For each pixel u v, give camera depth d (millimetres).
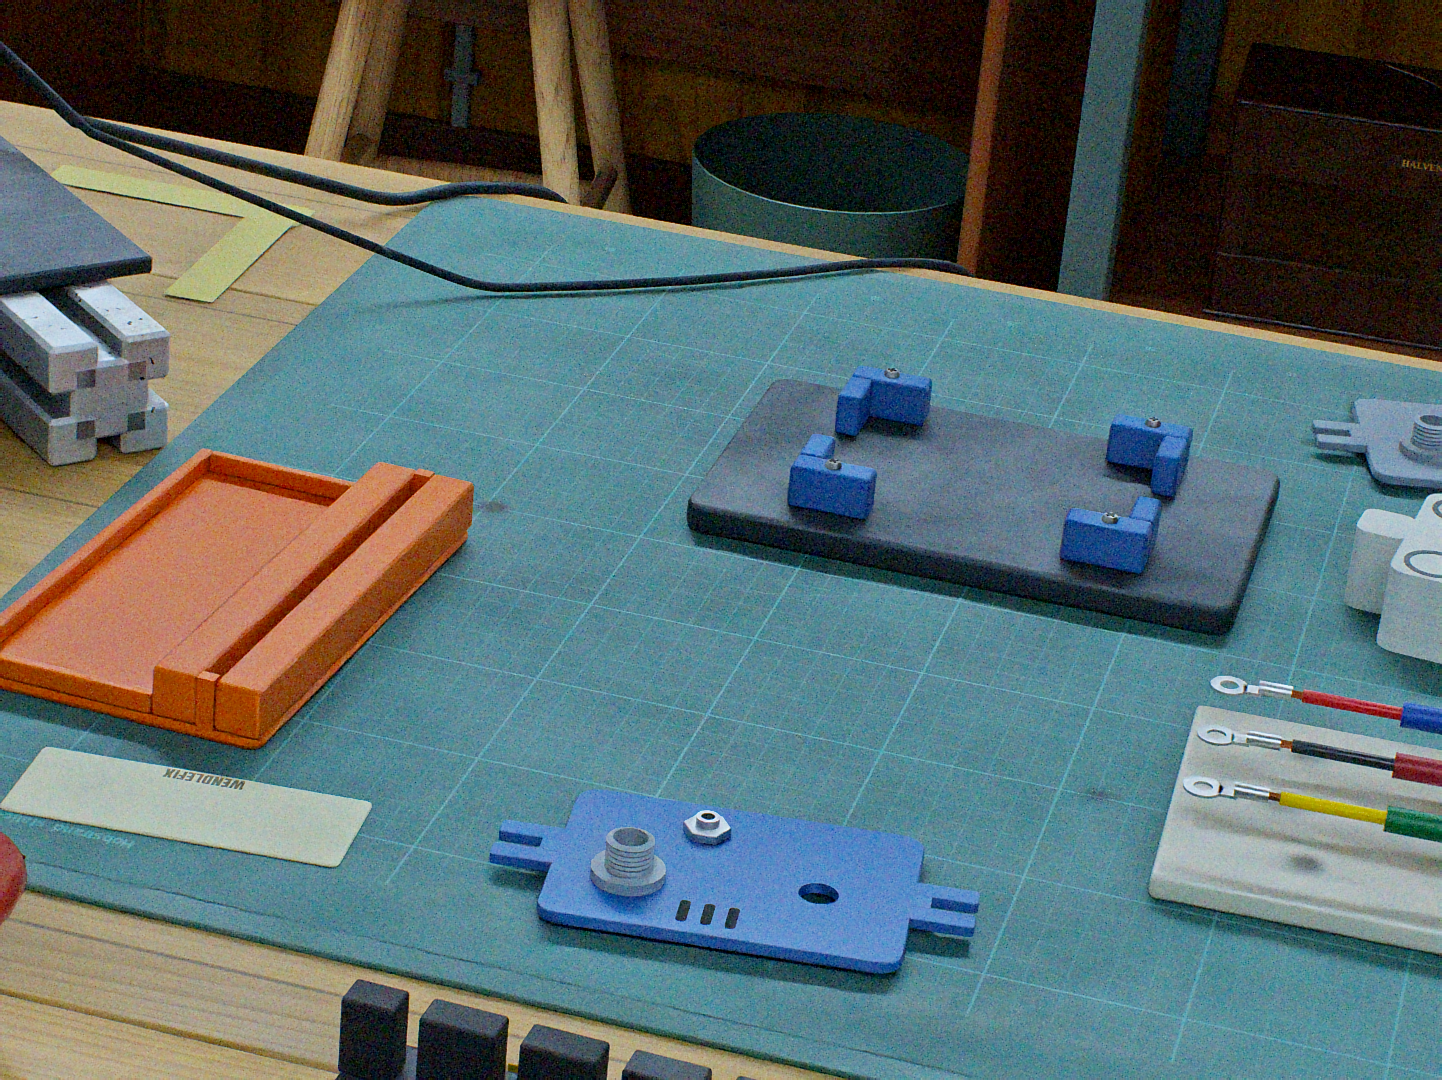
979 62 3597
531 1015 866
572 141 3242
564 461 1149
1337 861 946
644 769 974
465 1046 807
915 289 1309
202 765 956
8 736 961
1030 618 1076
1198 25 3511
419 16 3742
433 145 3857
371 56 3447
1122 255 3301
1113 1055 869
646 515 1118
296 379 1189
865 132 3365
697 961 890
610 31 3691
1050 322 1291
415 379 1197
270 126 3901
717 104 3766
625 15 3679
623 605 1061
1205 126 3552
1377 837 959
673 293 1285
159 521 1076
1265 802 937
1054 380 1243
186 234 1302
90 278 1146
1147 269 3274
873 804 968
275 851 918
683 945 896
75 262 1145
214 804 936
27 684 981
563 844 924
